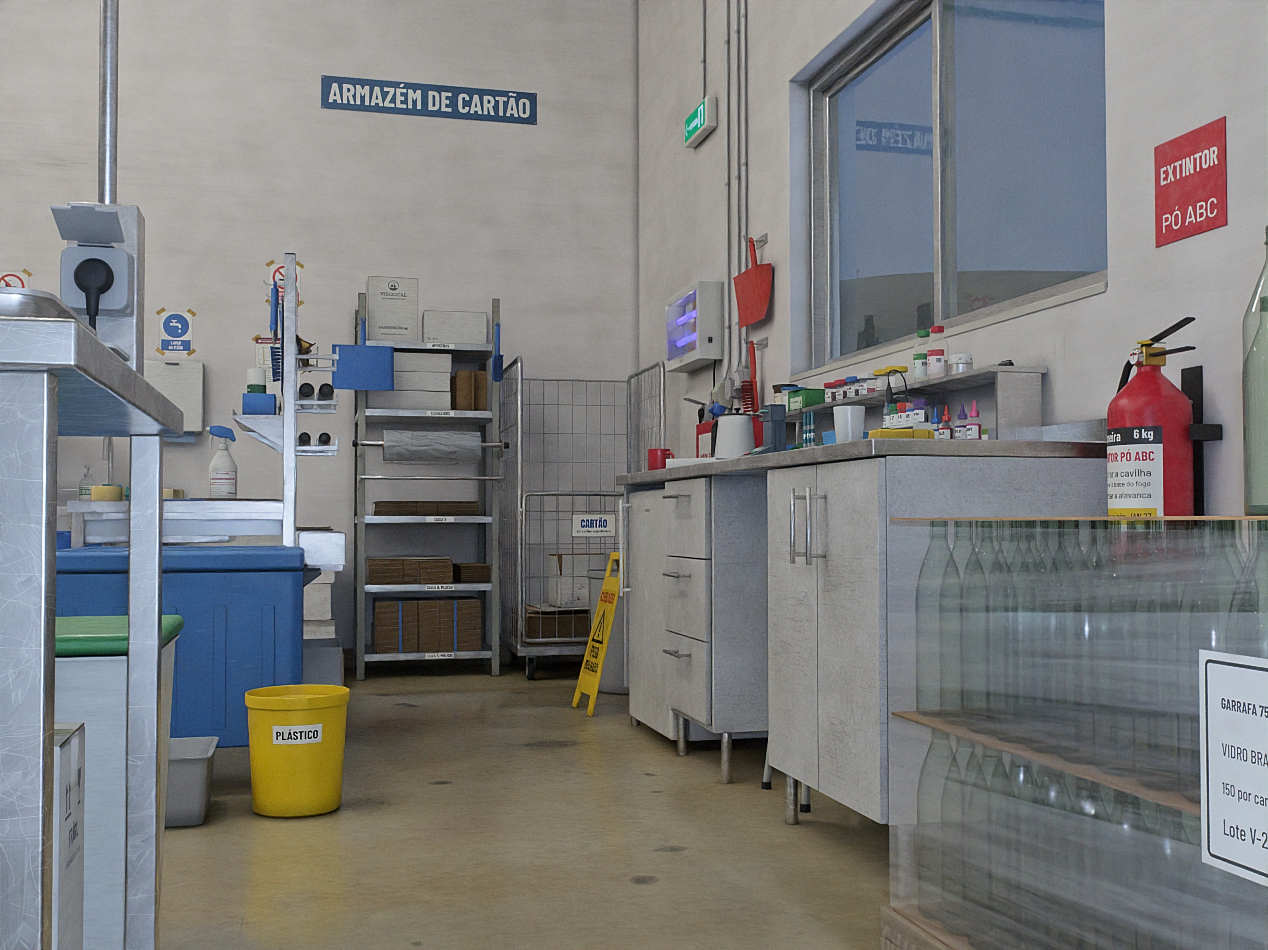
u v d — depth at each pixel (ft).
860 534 8.432
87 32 20.050
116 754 5.490
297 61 20.852
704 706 11.737
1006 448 8.410
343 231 20.963
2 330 2.862
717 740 13.918
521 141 21.758
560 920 7.665
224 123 20.535
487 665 21.156
